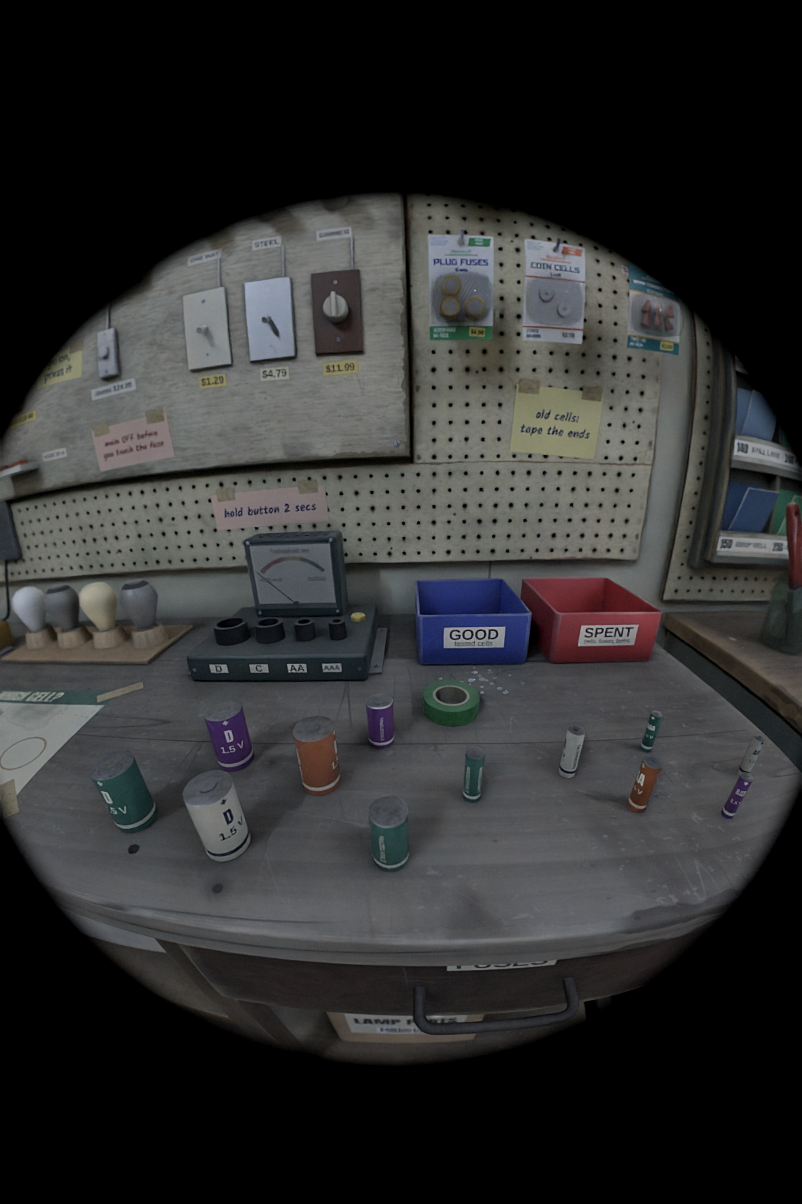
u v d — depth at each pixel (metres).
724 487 0.543
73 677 0.513
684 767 0.322
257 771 0.345
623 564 0.660
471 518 0.624
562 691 0.450
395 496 0.614
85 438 0.567
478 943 0.207
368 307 0.491
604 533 0.624
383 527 0.635
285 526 0.644
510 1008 0.283
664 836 0.259
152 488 0.618
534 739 0.373
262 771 0.345
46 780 0.322
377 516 0.628
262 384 0.536
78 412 0.549
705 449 0.562
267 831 0.284
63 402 0.541
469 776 0.294
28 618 0.578
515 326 0.508
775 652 0.508
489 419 0.563
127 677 0.512
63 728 0.400
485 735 0.382
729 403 0.496
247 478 0.610
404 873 0.250
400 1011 0.287
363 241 0.453
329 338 0.505
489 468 0.592
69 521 0.643
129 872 0.244
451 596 0.650
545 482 0.596
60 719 0.416
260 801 0.312
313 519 0.633
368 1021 0.531
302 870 0.253
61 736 0.386
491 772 0.335
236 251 0.456
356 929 0.216
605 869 0.241
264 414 0.554
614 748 0.354
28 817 0.277
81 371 0.521
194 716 0.425
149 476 0.625
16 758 0.346
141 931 0.227
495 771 0.336
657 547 0.644
